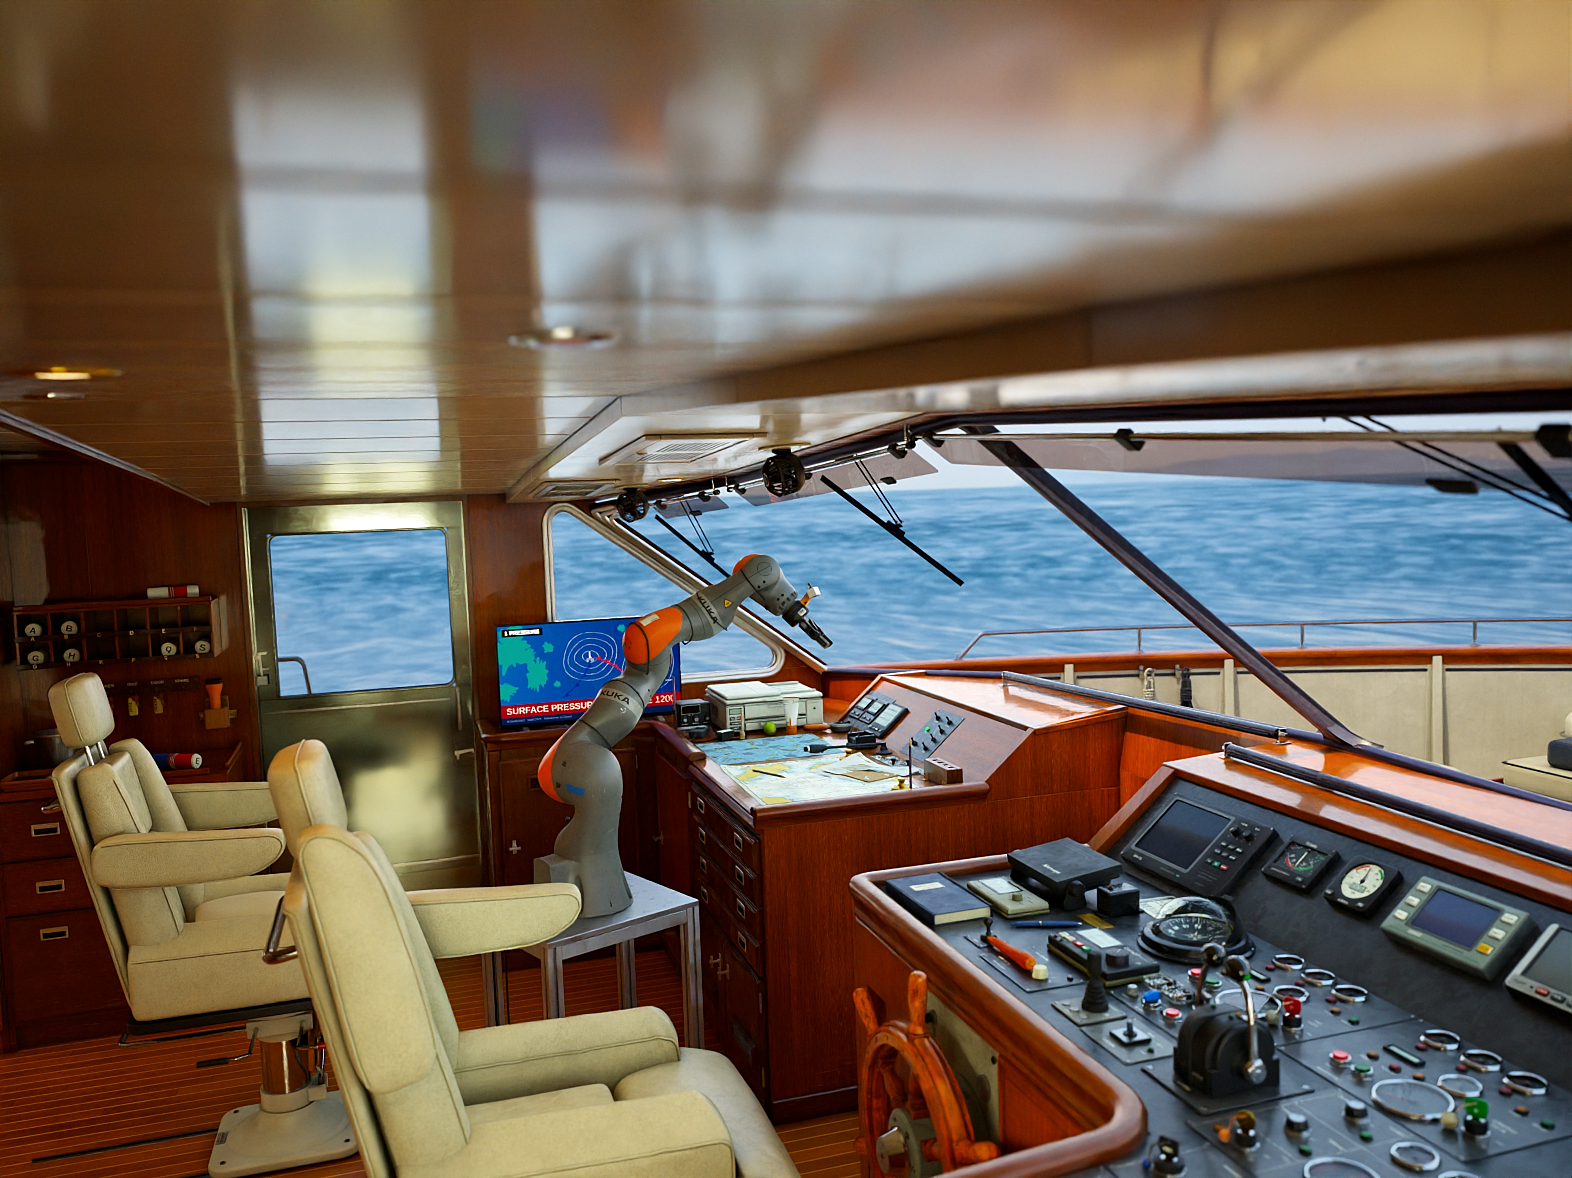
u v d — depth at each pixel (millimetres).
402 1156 2071
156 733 4701
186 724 4731
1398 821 2420
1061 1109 1911
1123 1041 1945
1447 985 2023
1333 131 290
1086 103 260
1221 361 671
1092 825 3799
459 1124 2108
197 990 3194
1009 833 3714
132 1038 4278
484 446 3242
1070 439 2098
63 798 3109
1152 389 1206
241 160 304
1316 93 254
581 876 3271
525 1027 2551
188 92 241
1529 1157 1594
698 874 4216
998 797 3694
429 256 488
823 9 197
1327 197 381
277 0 189
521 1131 2145
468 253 481
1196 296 686
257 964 3232
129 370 1264
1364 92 254
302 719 4924
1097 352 785
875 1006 2733
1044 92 250
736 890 3724
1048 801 3747
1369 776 2742
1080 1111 1845
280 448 3042
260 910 3414
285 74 230
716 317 799
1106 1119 1777
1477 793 2550
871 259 518
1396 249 510
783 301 705
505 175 328
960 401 1594
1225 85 247
